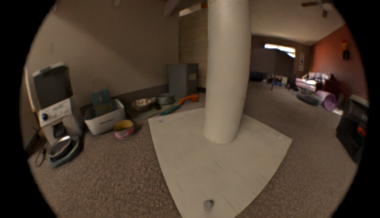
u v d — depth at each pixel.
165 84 0.851
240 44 0.177
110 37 0.381
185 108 0.570
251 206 0.116
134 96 0.649
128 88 0.605
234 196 0.137
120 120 0.360
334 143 0.155
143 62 0.636
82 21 0.183
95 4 0.181
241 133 0.333
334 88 0.895
